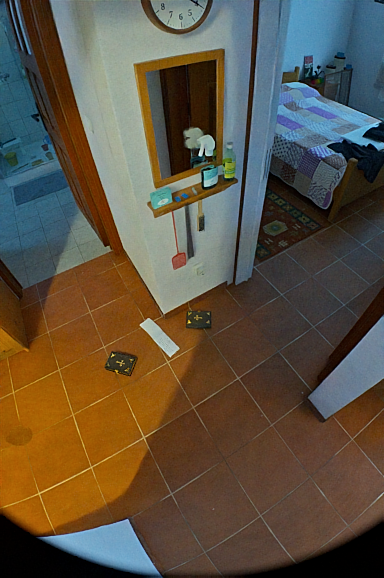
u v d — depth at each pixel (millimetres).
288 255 2414
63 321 2063
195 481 1373
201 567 1086
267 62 1104
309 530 1174
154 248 1514
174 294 1905
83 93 1282
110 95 920
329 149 2633
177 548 1157
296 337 1906
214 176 1294
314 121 3092
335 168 2423
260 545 1149
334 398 1321
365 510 1198
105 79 888
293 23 3386
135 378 1764
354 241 2494
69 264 2449
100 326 2026
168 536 1198
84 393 1705
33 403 1660
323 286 2180
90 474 1399
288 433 1510
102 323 2042
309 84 3895
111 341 1943
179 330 1980
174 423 1578
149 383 1740
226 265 2022
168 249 1579
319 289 2163
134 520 1248
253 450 1463
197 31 919
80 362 1845
